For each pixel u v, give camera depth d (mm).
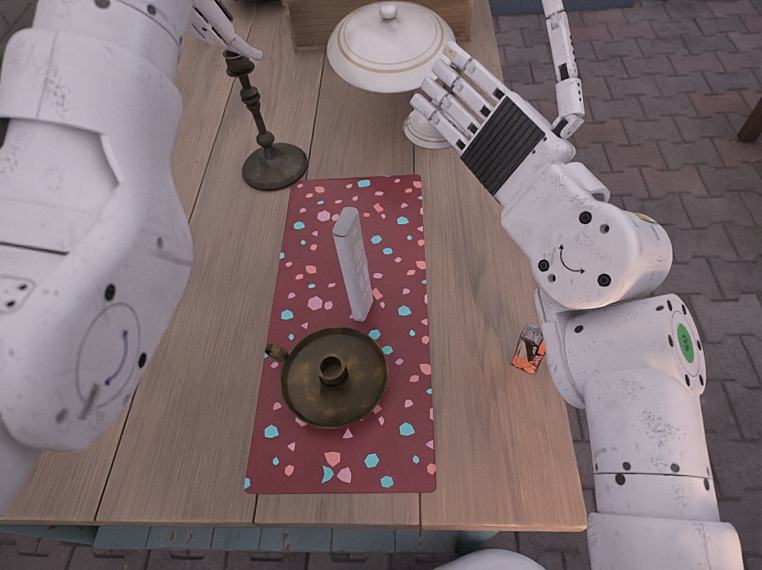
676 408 340
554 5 418
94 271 221
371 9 799
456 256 693
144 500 541
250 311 669
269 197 787
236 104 933
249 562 1196
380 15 746
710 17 2328
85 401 224
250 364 624
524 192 408
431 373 598
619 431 351
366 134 855
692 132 1905
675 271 1562
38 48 255
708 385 1351
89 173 258
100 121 257
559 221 380
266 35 1063
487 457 538
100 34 264
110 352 238
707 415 1306
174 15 295
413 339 623
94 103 256
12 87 255
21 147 255
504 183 462
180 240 298
